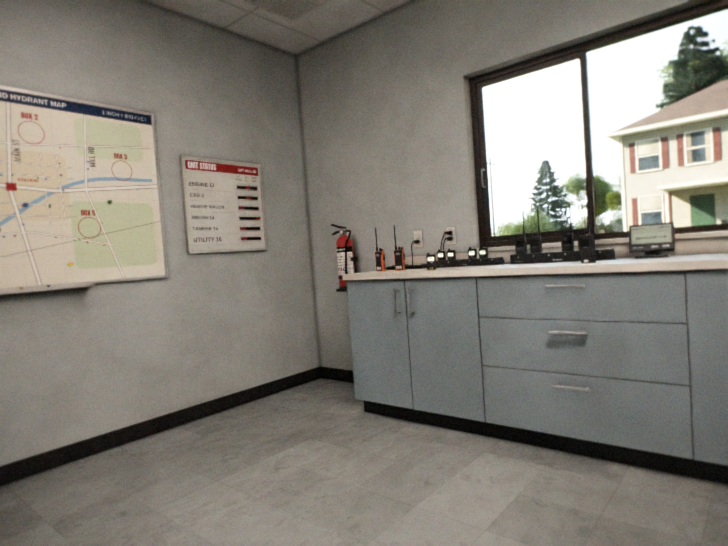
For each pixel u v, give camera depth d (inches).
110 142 112.05
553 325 88.55
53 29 104.18
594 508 71.83
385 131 137.36
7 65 97.67
